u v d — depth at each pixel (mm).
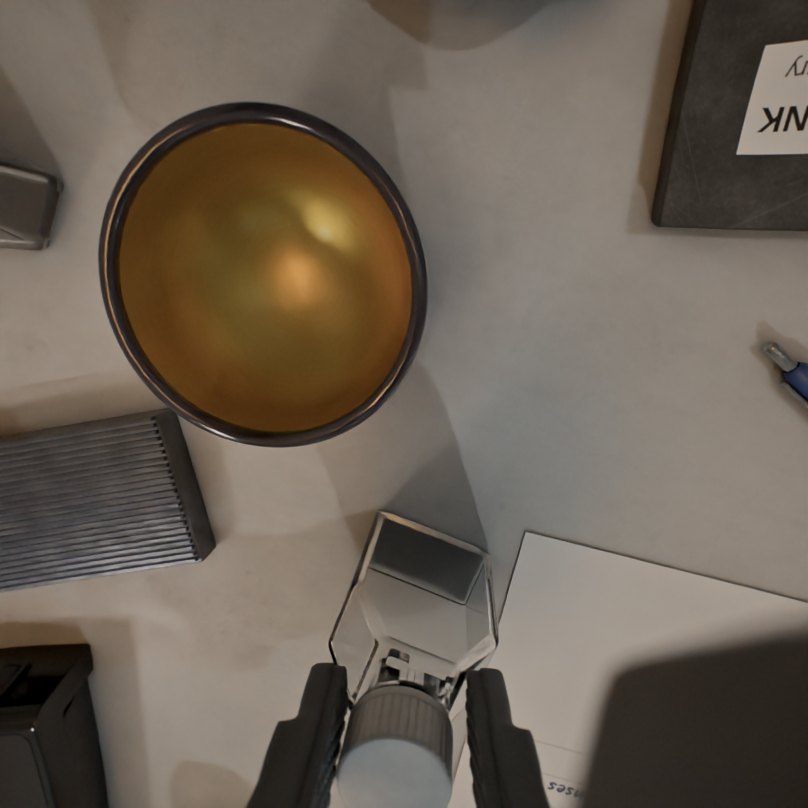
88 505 247
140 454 239
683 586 250
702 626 255
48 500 251
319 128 148
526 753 135
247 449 253
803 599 248
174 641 284
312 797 122
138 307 176
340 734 157
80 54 217
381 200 177
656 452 237
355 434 247
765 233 212
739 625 253
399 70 208
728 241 214
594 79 204
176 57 214
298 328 215
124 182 156
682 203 197
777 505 238
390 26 205
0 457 245
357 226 197
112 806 313
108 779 309
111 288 165
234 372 204
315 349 214
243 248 205
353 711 159
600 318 225
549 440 240
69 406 255
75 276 239
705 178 195
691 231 214
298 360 213
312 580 268
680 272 218
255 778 301
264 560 267
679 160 194
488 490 248
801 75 186
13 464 245
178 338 192
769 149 191
